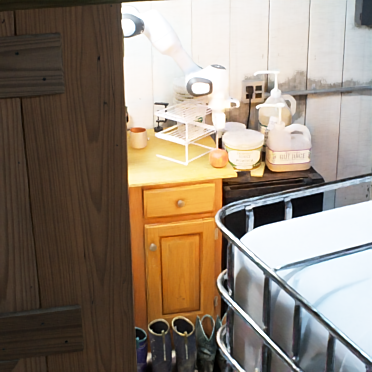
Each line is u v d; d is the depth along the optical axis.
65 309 1.880
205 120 4.145
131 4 3.823
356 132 4.369
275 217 3.758
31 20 1.617
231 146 3.761
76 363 1.966
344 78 4.226
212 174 3.579
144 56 3.939
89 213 1.815
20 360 1.927
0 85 1.638
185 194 3.573
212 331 3.660
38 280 1.854
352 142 4.387
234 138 3.796
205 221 3.649
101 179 1.789
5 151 1.714
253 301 2.444
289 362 2.236
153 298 3.748
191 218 3.650
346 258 2.366
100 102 1.719
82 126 1.731
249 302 2.471
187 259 3.707
